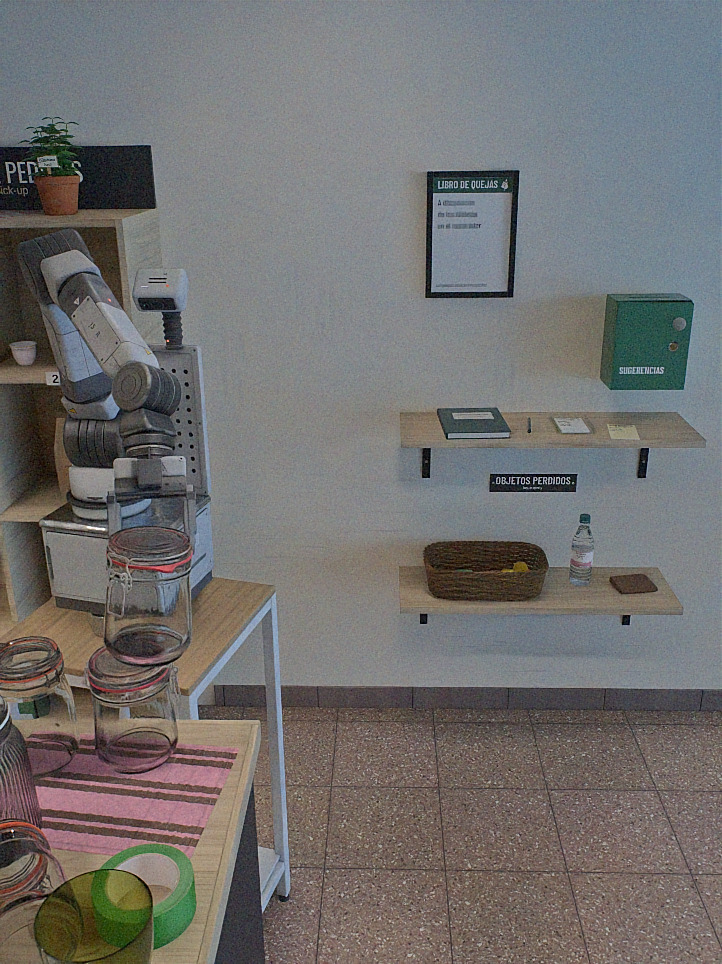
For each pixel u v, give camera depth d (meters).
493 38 2.259
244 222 2.440
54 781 1.226
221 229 2.449
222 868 1.079
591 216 2.404
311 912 2.193
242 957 1.263
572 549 2.636
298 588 2.836
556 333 2.519
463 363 2.559
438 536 2.755
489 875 2.296
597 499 2.694
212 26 2.271
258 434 2.657
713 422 2.596
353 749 2.775
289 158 2.377
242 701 2.984
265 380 2.597
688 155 2.341
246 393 2.613
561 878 2.283
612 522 2.719
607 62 2.269
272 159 2.380
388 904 2.213
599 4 2.223
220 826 1.146
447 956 2.070
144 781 1.224
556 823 2.466
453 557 2.732
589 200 2.389
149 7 2.260
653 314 2.363
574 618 2.841
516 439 2.370
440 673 2.930
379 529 2.754
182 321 2.543
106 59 2.307
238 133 2.359
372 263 2.468
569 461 2.654
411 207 2.411
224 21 2.266
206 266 2.486
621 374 2.423
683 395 2.571
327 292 2.500
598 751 2.752
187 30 2.276
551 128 2.329
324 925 2.156
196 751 1.283
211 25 2.270
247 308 2.524
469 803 2.544
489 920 2.164
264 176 2.396
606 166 2.358
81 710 2.815
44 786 1.217
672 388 2.432
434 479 2.689
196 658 1.662
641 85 2.285
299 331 2.542
